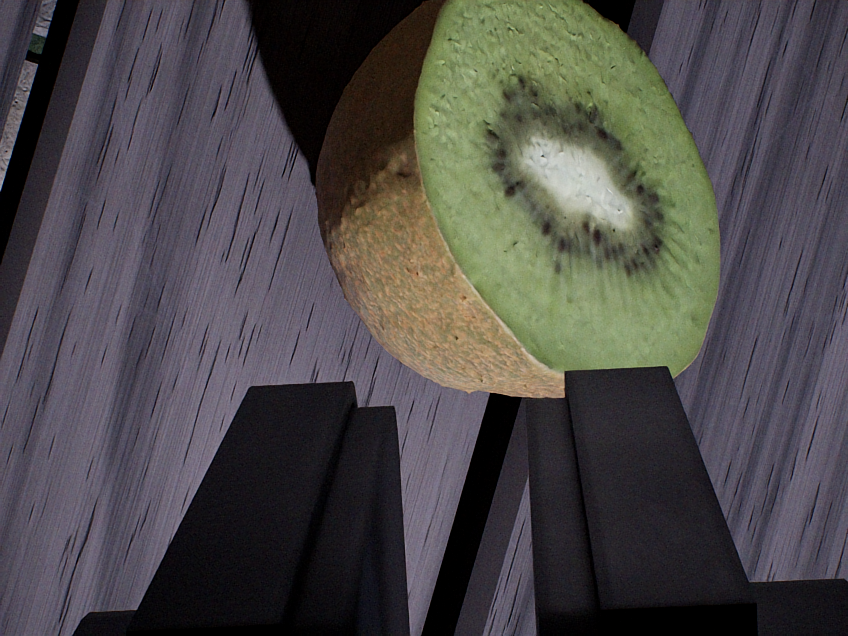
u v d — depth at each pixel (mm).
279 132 295
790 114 323
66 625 288
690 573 74
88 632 96
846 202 328
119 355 288
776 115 323
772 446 326
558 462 94
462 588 313
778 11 322
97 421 288
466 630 311
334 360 299
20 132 301
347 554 82
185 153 290
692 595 71
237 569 77
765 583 98
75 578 288
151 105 288
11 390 284
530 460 94
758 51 321
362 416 104
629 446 91
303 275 297
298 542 80
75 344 286
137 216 288
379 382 301
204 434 293
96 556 289
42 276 284
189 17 289
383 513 95
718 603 70
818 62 325
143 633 71
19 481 285
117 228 287
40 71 300
